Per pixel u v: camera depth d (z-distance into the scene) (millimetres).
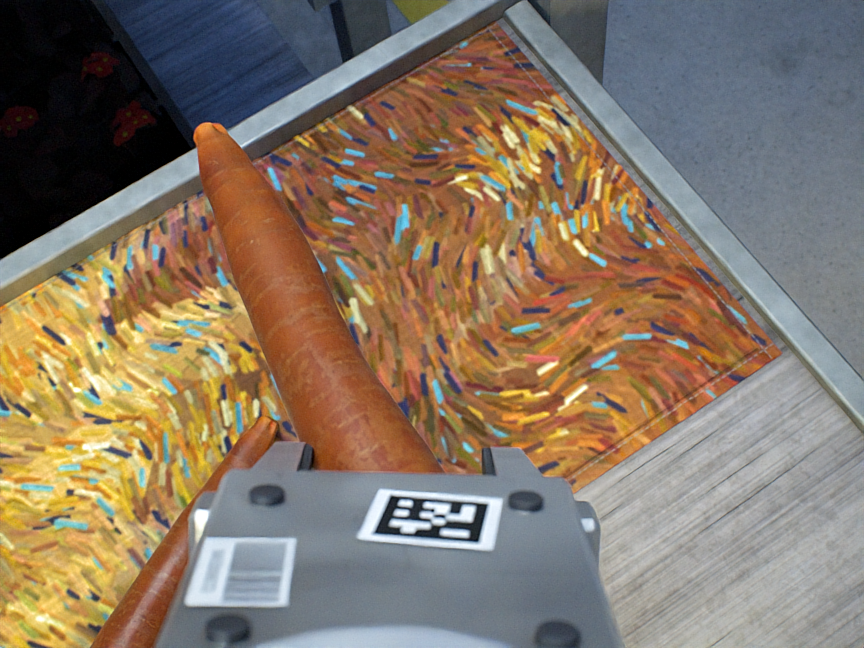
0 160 961
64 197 995
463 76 594
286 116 576
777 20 1368
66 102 980
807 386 517
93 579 503
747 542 492
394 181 572
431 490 216
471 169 572
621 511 500
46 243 556
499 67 595
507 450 287
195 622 167
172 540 487
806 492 498
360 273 553
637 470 507
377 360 535
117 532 510
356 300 548
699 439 511
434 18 594
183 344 544
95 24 1044
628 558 492
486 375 528
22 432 532
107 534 510
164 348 544
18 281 552
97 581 502
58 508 517
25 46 1037
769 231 1259
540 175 568
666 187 555
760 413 514
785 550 489
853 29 1356
